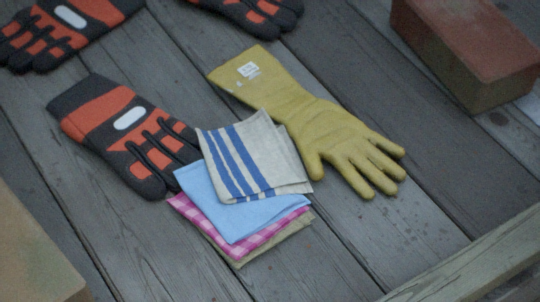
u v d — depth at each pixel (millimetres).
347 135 893
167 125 912
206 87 973
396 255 825
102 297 798
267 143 912
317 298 796
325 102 927
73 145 919
